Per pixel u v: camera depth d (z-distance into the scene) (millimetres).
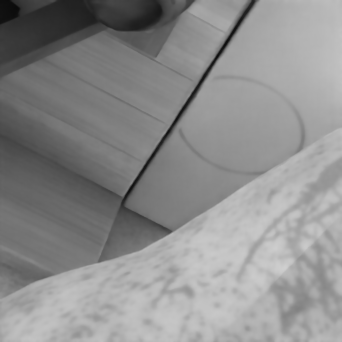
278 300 91
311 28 439
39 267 529
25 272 538
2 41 403
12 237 531
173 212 581
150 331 89
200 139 522
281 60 459
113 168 565
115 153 553
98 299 95
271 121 494
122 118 527
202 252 97
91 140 550
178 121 516
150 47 471
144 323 90
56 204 558
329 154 100
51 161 577
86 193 573
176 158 540
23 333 93
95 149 556
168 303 92
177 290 93
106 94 516
